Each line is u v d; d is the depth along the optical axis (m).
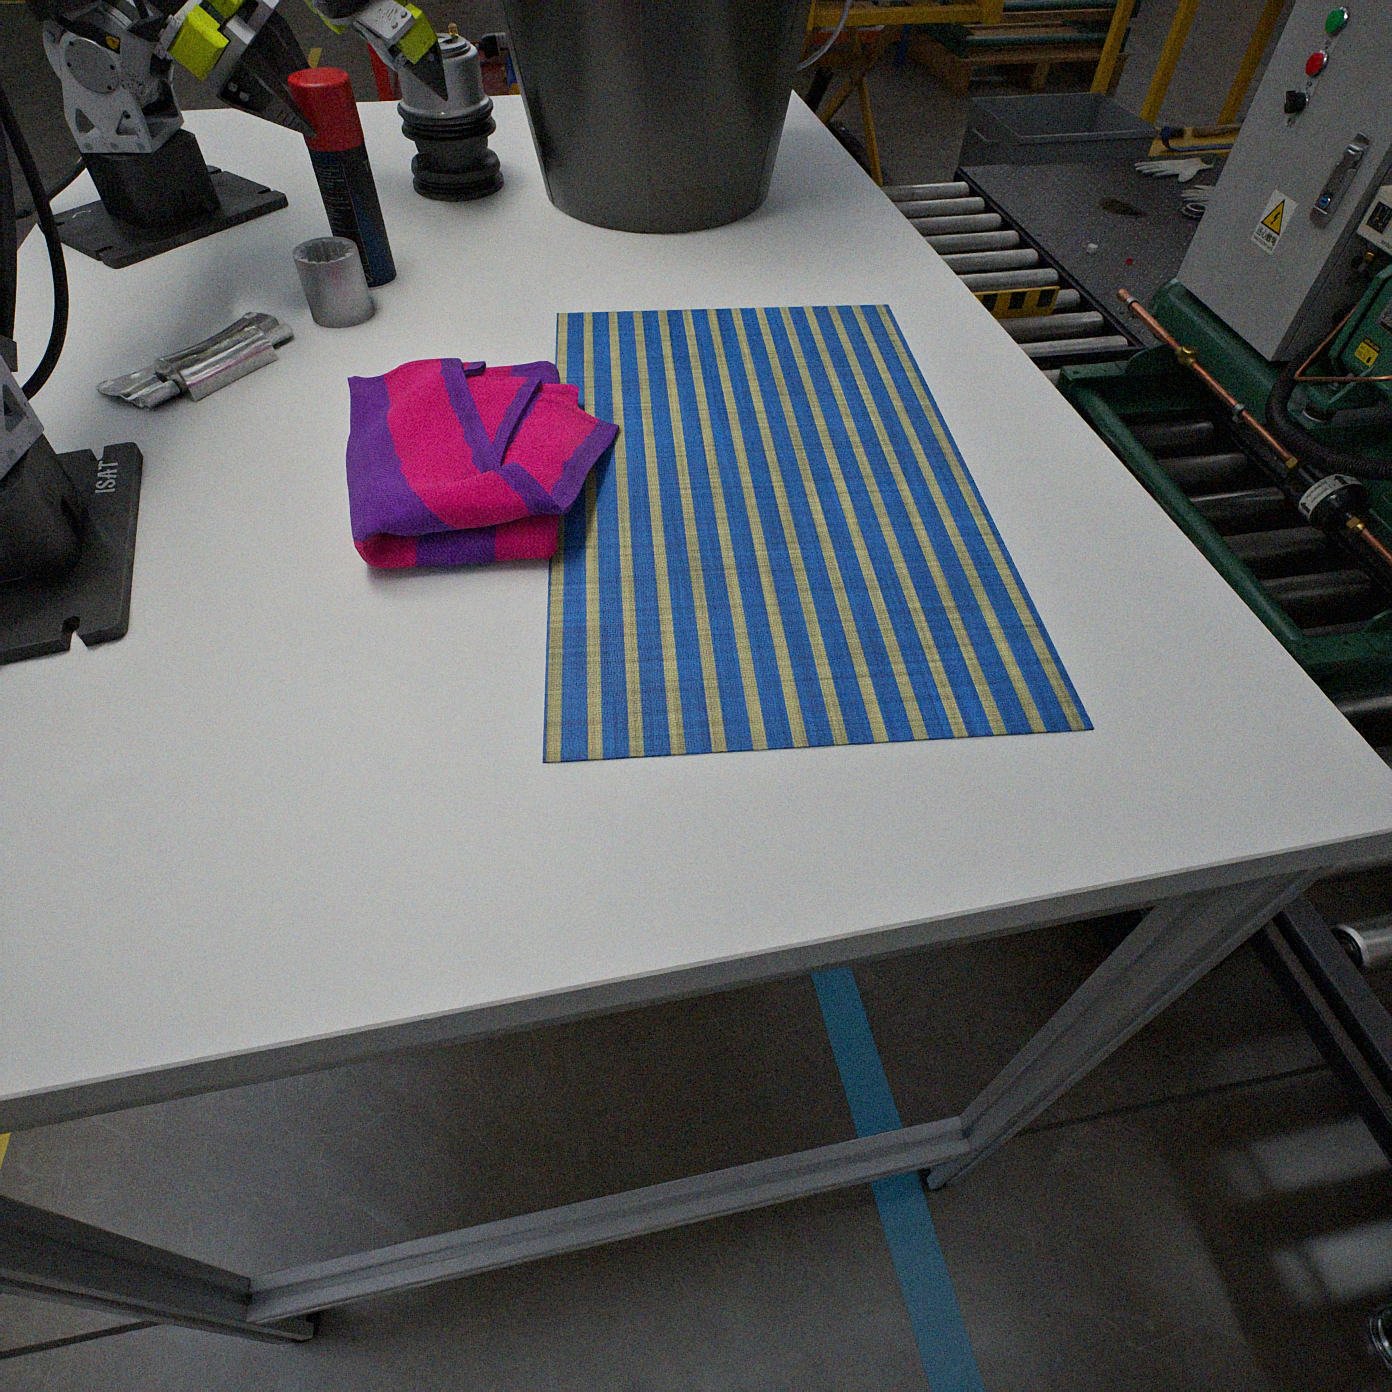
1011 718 0.438
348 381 0.614
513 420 0.563
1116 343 1.906
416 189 0.859
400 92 2.213
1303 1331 0.985
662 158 0.749
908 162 3.316
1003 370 0.659
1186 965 0.537
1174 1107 1.137
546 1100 1.131
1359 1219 1.057
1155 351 1.616
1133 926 1.111
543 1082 1.146
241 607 0.483
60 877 0.375
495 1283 1.003
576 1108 1.126
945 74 3.909
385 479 0.500
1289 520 1.574
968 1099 1.140
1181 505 1.432
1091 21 4.056
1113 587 0.504
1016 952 1.272
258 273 0.745
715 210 0.803
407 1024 0.340
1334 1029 1.014
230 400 0.617
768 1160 0.894
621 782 0.411
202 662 0.456
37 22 4.400
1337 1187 1.079
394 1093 1.134
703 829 0.395
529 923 0.364
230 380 0.630
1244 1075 1.165
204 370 0.613
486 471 0.518
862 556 0.516
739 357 0.663
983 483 0.567
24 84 3.763
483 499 0.480
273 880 0.375
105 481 0.539
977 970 1.254
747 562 0.511
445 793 0.406
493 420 0.563
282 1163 1.079
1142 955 0.577
